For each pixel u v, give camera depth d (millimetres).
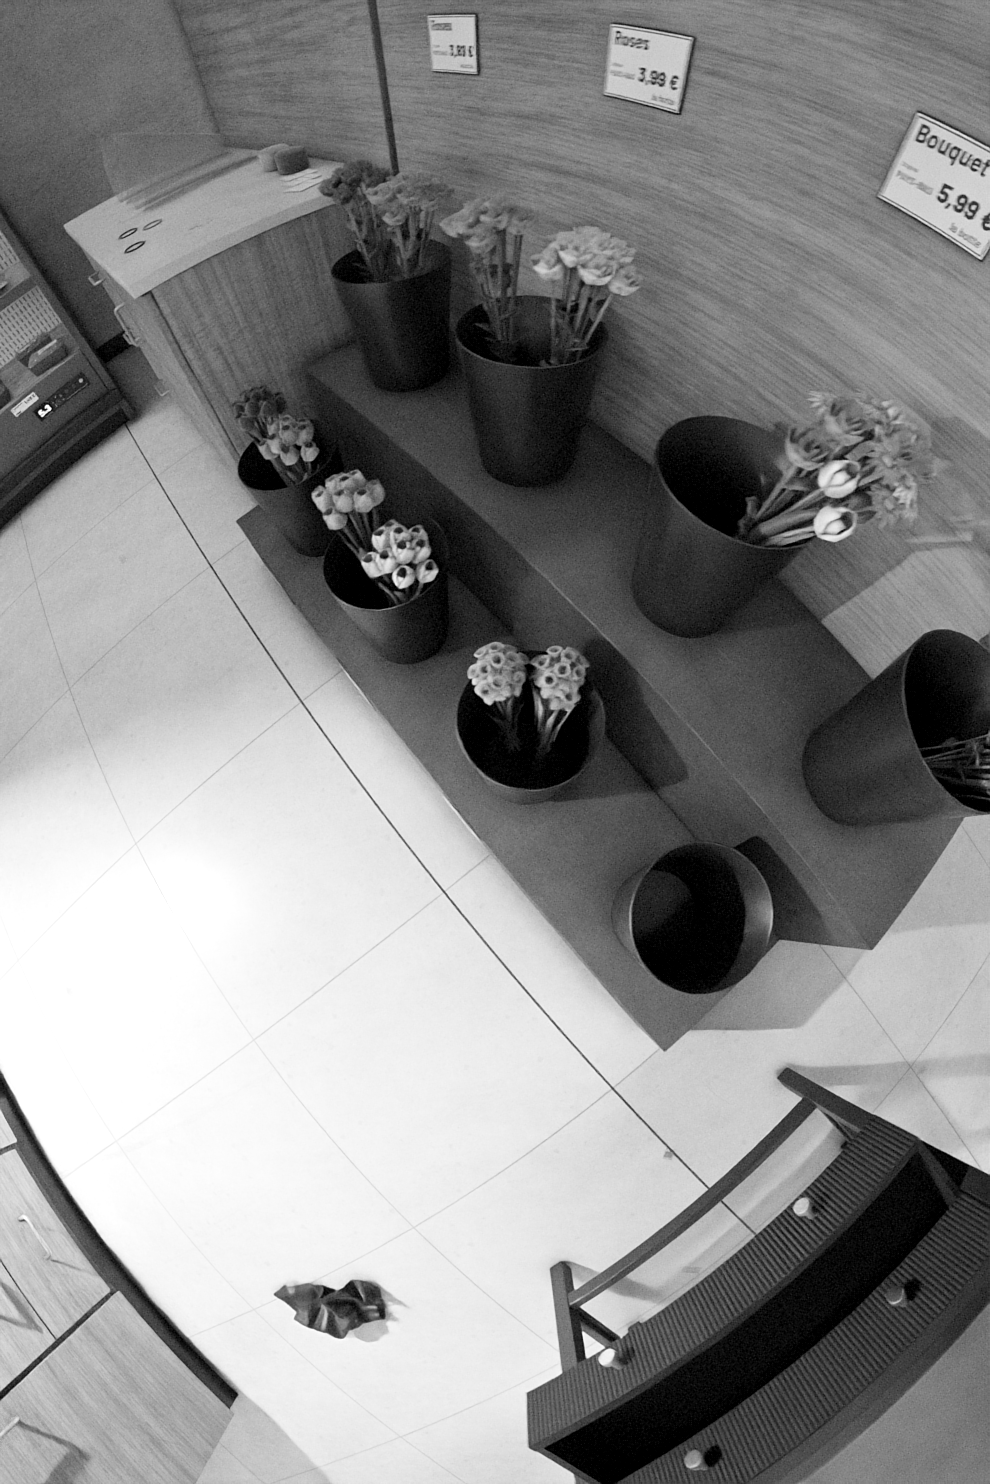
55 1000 1068
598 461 853
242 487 1340
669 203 426
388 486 1073
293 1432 731
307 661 1301
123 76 758
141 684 1294
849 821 655
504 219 448
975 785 458
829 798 652
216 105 717
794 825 690
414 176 489
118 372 1727
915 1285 361
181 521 1440
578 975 1110
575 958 1120
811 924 772
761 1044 1058
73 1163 944
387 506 1180
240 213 628
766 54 209
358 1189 976
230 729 1257
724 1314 420
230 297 720
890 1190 510
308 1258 917
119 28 619
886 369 404
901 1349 298
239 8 416
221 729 1257
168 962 1108
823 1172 536
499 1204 970
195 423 1315
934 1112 978
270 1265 905
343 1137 1011
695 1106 1026
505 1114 1030
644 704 802
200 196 696
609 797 1007
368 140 607
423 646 1010
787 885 767
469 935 1134
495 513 821
